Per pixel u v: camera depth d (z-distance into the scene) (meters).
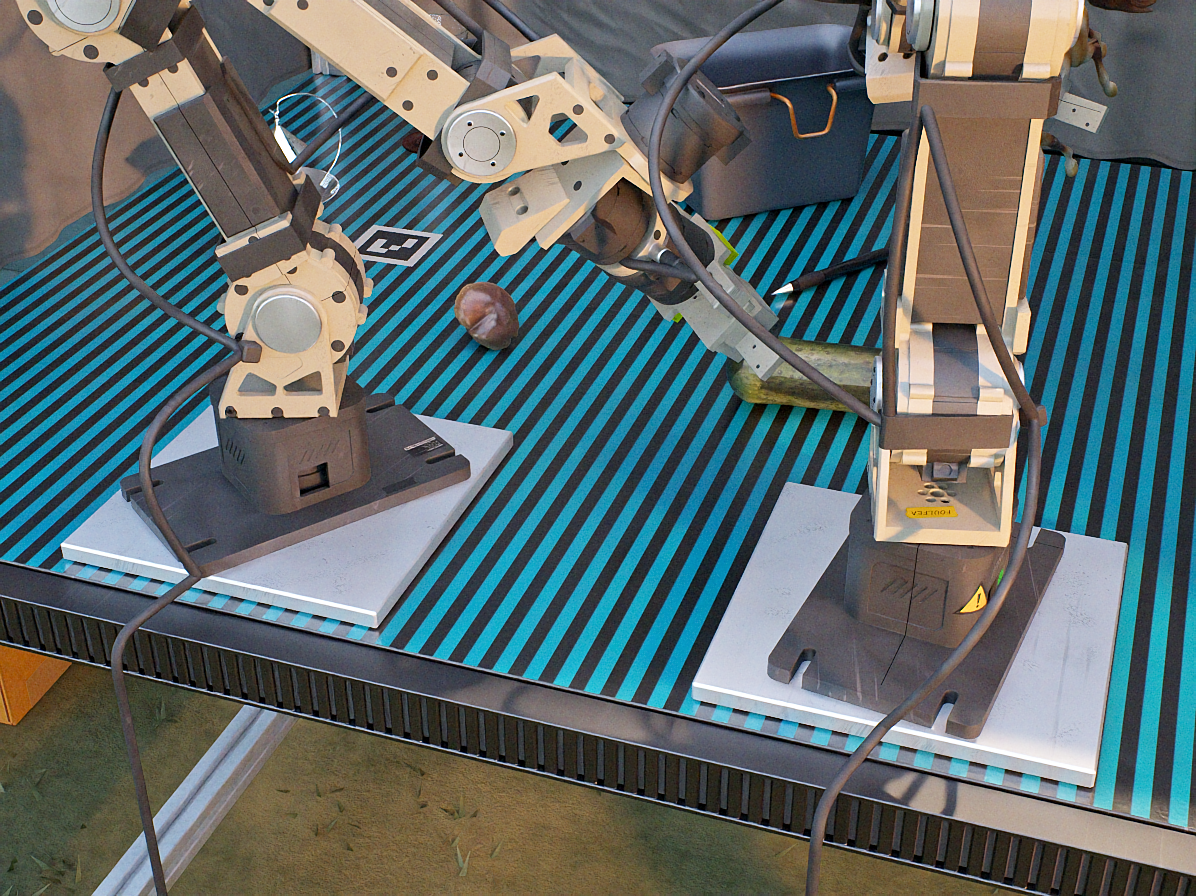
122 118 1.589
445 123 0.980
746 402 1.275
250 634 1.041
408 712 1.007
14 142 1.449
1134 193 1.609
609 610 1.055
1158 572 1.086
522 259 1.492
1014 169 0.884
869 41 1.151
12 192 1.465
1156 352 1.339
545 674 1.002
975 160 0.883
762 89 1.483
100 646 1.072
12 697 2.281
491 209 1.029
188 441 1.205
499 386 1.298
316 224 1.077
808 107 1.517
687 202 1.581
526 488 1.175
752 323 0.940
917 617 0.986
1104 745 0.946
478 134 0.979
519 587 1.076
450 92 0.975
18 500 1.165
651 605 1.059
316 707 1.035
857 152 1.568
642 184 1.010
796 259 1.489
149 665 1.064
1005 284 0.919
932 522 0.961
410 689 0.996
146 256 1.501
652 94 1.001
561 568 1.094
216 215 1.009
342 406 1.099
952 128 0.875
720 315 1.077
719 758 0.943
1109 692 0.985
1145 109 1.660
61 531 1.133
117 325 1.388
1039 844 0.897
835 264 1.454
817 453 1.212
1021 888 0.912
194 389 1.016
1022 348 0.929
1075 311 1.400
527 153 0.989
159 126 0.978
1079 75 1.658
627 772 0.969
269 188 1.010
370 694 1.009
